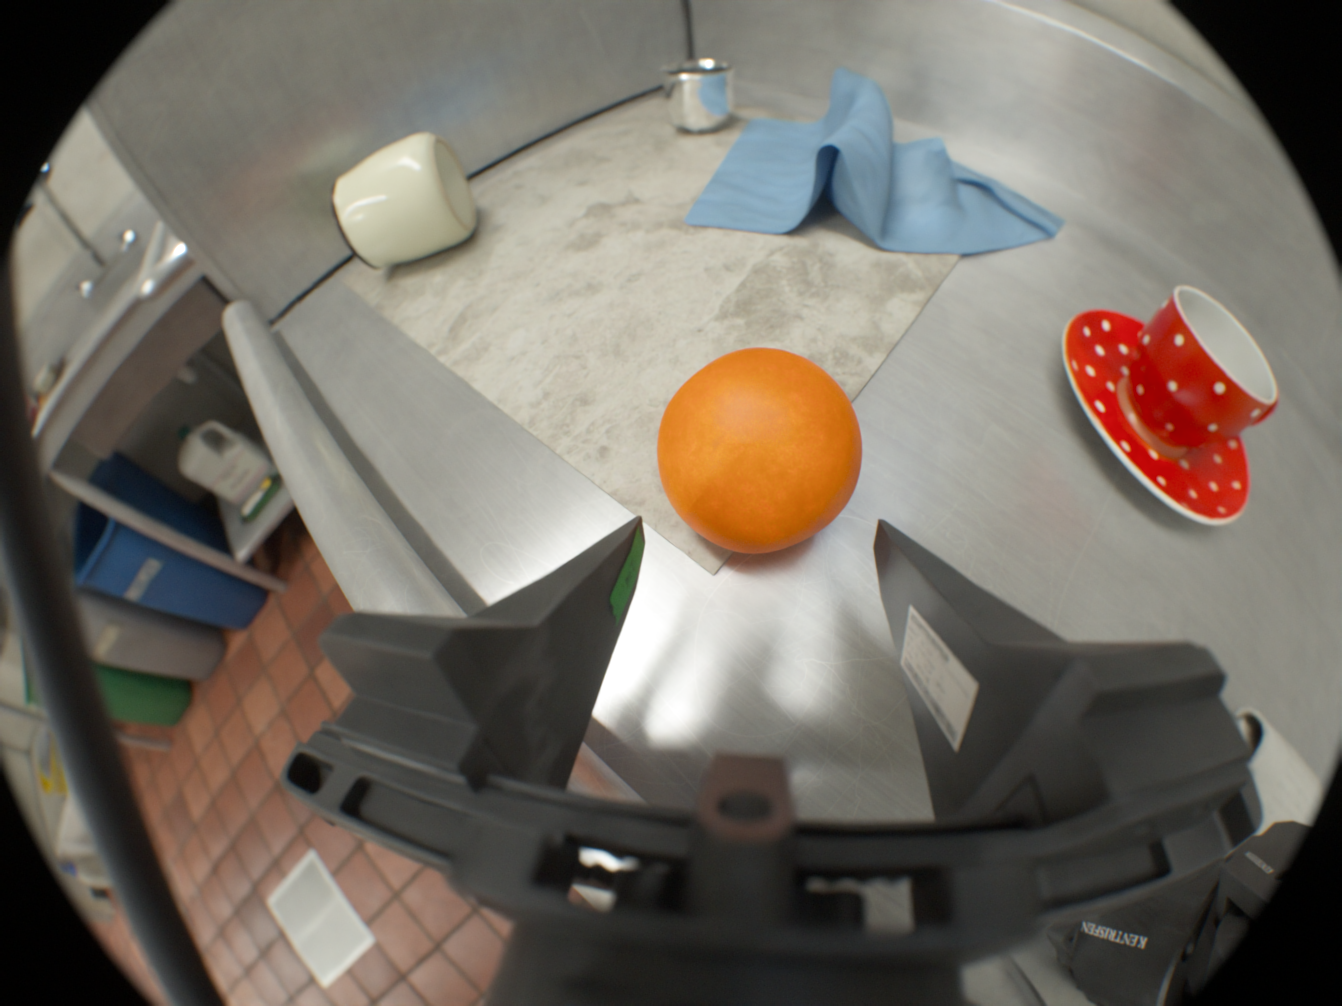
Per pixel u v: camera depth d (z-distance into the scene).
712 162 0.345
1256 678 0.118
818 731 0.152
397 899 0.779
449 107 0.328
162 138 0.152
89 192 0.454
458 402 0.242
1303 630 0.116
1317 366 0.172
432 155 0.245
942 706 0.077
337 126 0.265
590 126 0.432
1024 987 0.087
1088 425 0.195
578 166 0.369
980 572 0.170
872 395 0.215
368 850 0.834
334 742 0.068
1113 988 0.054
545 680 0.083
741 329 0.240
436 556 0.199
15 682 0.611
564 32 0.346
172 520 0.904
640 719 0.160
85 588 0.628
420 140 0.241
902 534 0.105
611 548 0.109
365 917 0.753
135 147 0.136
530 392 0.235
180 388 1.042
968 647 0.069
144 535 0.742
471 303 0.281
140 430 0.969
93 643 0.643
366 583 0.142
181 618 0.968
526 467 0.216
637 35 0.403
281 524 1.294
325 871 0.804
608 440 0.215
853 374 0.219
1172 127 0.182
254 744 0.962
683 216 0.302
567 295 0.270
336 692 1.022
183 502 1.015
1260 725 0.102
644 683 0.166
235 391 1.176
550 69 0.370
